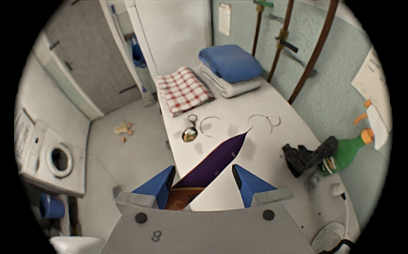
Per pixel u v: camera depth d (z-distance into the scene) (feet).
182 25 2.391
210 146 1.065
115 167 3.937
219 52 1.296
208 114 1.252
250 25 1.581
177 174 3.750
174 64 3.208
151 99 5.268
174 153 1.052
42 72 1.971
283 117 1.174
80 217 2.754
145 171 3.840
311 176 0.773
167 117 1.269
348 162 0.529
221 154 0.397
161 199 0.276
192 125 1.194
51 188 1.928
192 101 1.283
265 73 1.838
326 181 0.764
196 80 1.433
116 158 4.134
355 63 0.494
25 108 1.332
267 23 1.273
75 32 2.091
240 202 0.805
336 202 0.632
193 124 1.199
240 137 0.413
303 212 0.678
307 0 0.576
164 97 1.403
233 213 0.165
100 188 3.482
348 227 0.444
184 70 1.543
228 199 0.825
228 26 2.095
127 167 3.929
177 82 1.484
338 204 0.615
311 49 0.907
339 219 0.534
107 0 1.934
